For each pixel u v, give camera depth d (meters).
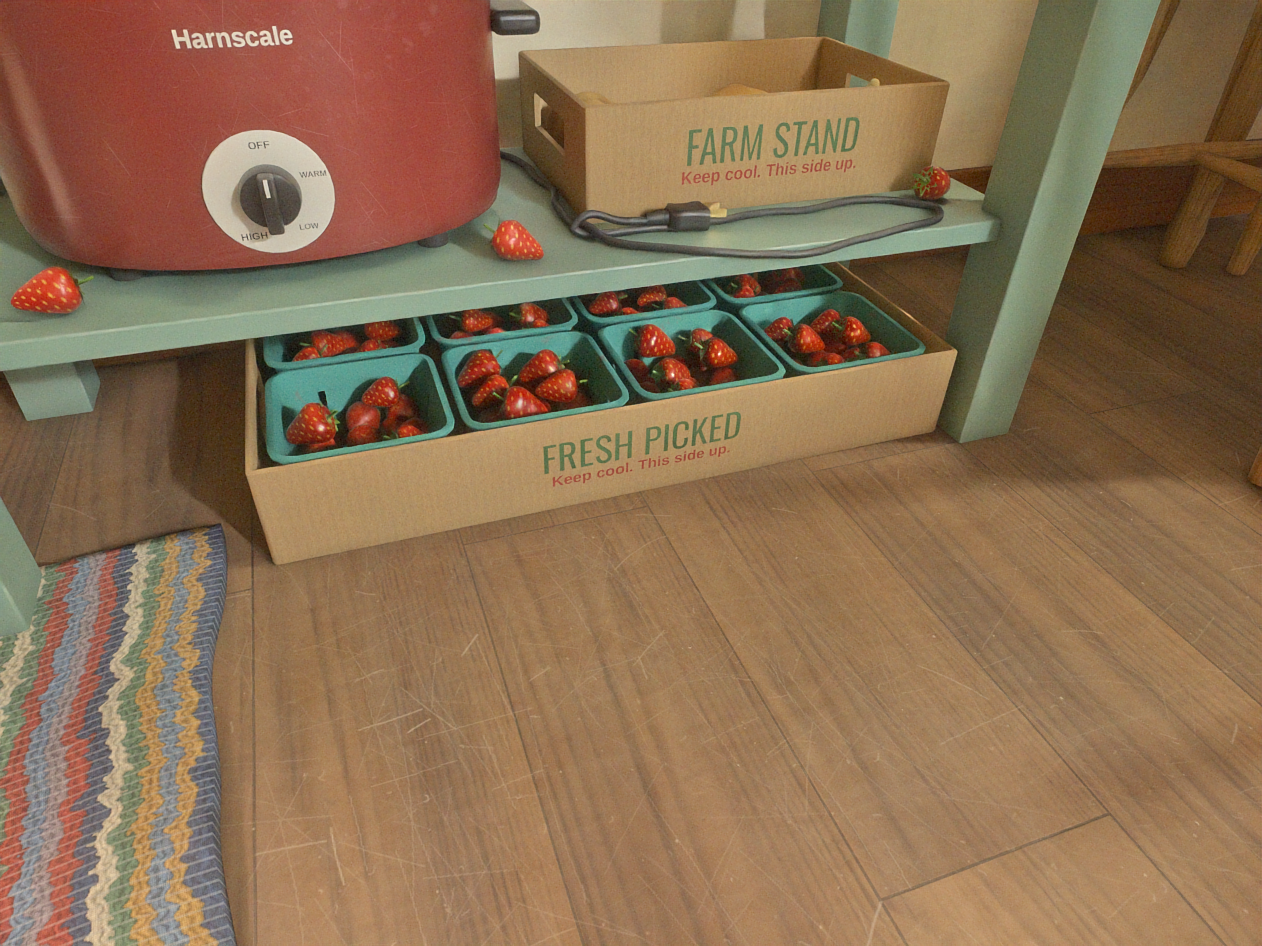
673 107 0.617
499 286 0.563
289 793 0.480
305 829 0.463
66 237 0.522
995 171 0.672
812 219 0.666
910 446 0.771
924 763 0.505
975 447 0.772
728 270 0.616
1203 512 0.703
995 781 0.497
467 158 0.579
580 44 0.839
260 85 0.478
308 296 0.537
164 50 0.456
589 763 0.500
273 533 0.611
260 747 0.504
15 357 0.488
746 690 0.546
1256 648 0.584
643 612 0.599
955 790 0.491
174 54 0.458
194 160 0.490
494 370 0.721
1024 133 0.638
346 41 0.485
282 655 0.560
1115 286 1.063
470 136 0.575
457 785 0.487
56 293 0.495
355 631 0.578
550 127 0.743
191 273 0.561
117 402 0.800
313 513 0.613
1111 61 0.590
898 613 0.603
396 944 0.417
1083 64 0.584
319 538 0.627
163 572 0.603
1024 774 0.501
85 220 0.511
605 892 0.439
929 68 0.982
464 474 0.638
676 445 0.692
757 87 0.833
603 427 0.656
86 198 0.501
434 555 0.641
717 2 0.860
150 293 0.535
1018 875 0.452
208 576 0.601
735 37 0.886
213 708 0.525
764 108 0.641
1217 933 0.430
